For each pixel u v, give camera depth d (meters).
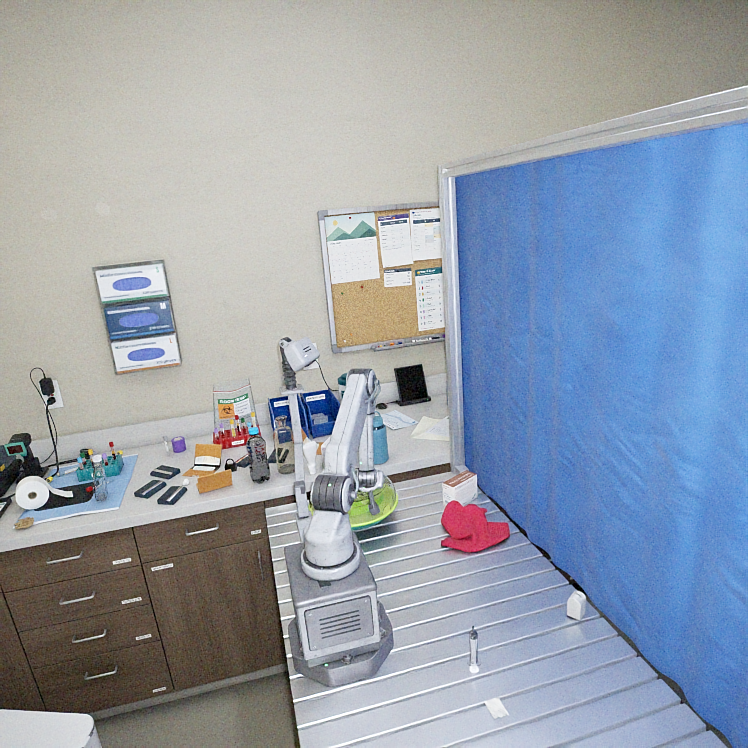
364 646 1.088
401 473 1.960
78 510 1.759
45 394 2.086
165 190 2.051
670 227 0.868
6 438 2.126
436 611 1.260
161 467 2.004
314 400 2.400
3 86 1.821
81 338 2.107
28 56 1.818
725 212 0.759
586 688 1.020
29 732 1.536
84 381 2.152
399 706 1.021
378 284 2.362
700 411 0.859
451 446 1.885
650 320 0.943
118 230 2.043
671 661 1.011
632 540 1.077
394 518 1.661
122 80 1.916
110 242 2.046
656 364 0.947
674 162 0.838
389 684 1.072
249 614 1.945
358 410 1.216
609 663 1.075
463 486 1.677
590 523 1.214
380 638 1.132
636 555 1.073
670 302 0.891
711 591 0.884
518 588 1.311
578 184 1.070
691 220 0.818
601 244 1.036
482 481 1.768
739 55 2.560
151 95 1.953
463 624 1.213
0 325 2.016
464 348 1.770
